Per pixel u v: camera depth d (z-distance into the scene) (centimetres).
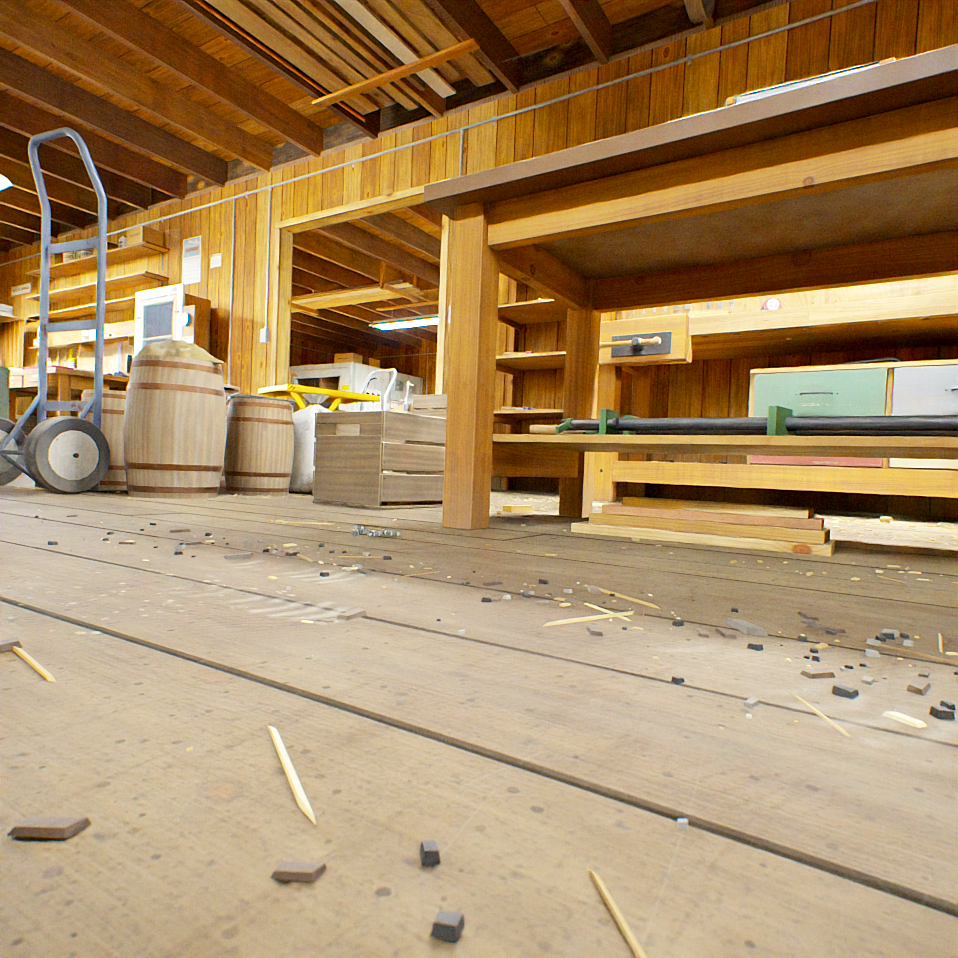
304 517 154.9
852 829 25.6
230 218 575.8
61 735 31.2
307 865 21.4
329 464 205.0
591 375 193.2
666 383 363.1
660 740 33.2
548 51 408.4
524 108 412.1
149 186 588.3
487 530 141.0
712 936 19.4
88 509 153.5
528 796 27.0
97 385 217.9
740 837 24.9
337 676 40.9
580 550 112.4
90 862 21.7
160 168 592.3
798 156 107.4
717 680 43.4
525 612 61.4
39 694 36.4
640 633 55.2
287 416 242.3
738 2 347.5
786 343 298.2
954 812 27.4
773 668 46.8
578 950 18.6
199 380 204.6
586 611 63.0
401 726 34.0
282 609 58.6
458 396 141.5
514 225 136.5
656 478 297.8
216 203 584.2
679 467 292.2
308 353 1317.6
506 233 137.6
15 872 21.2
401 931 19.0
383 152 476.2
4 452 217.3
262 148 540.5
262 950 18.1
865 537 164.6
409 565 87.1
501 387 421.8
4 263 810.8
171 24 403.4
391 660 44.7
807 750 32.8
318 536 117.6
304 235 738.2
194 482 204.8
